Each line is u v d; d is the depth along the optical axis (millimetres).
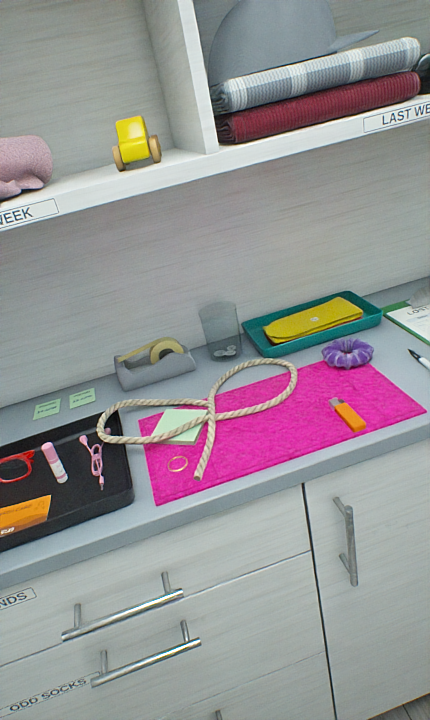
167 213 846
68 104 736
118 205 820
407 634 895
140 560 635
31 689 695
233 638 764
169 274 896
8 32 680
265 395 769
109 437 697
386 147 893
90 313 891
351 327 877
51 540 598
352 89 618
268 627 775
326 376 780
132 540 600
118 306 899
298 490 652
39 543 598
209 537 649
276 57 587
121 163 622
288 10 575
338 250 962
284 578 729
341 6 771
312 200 902
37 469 726
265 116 604
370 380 744
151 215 841
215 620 732
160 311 924
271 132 617
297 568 726
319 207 912
